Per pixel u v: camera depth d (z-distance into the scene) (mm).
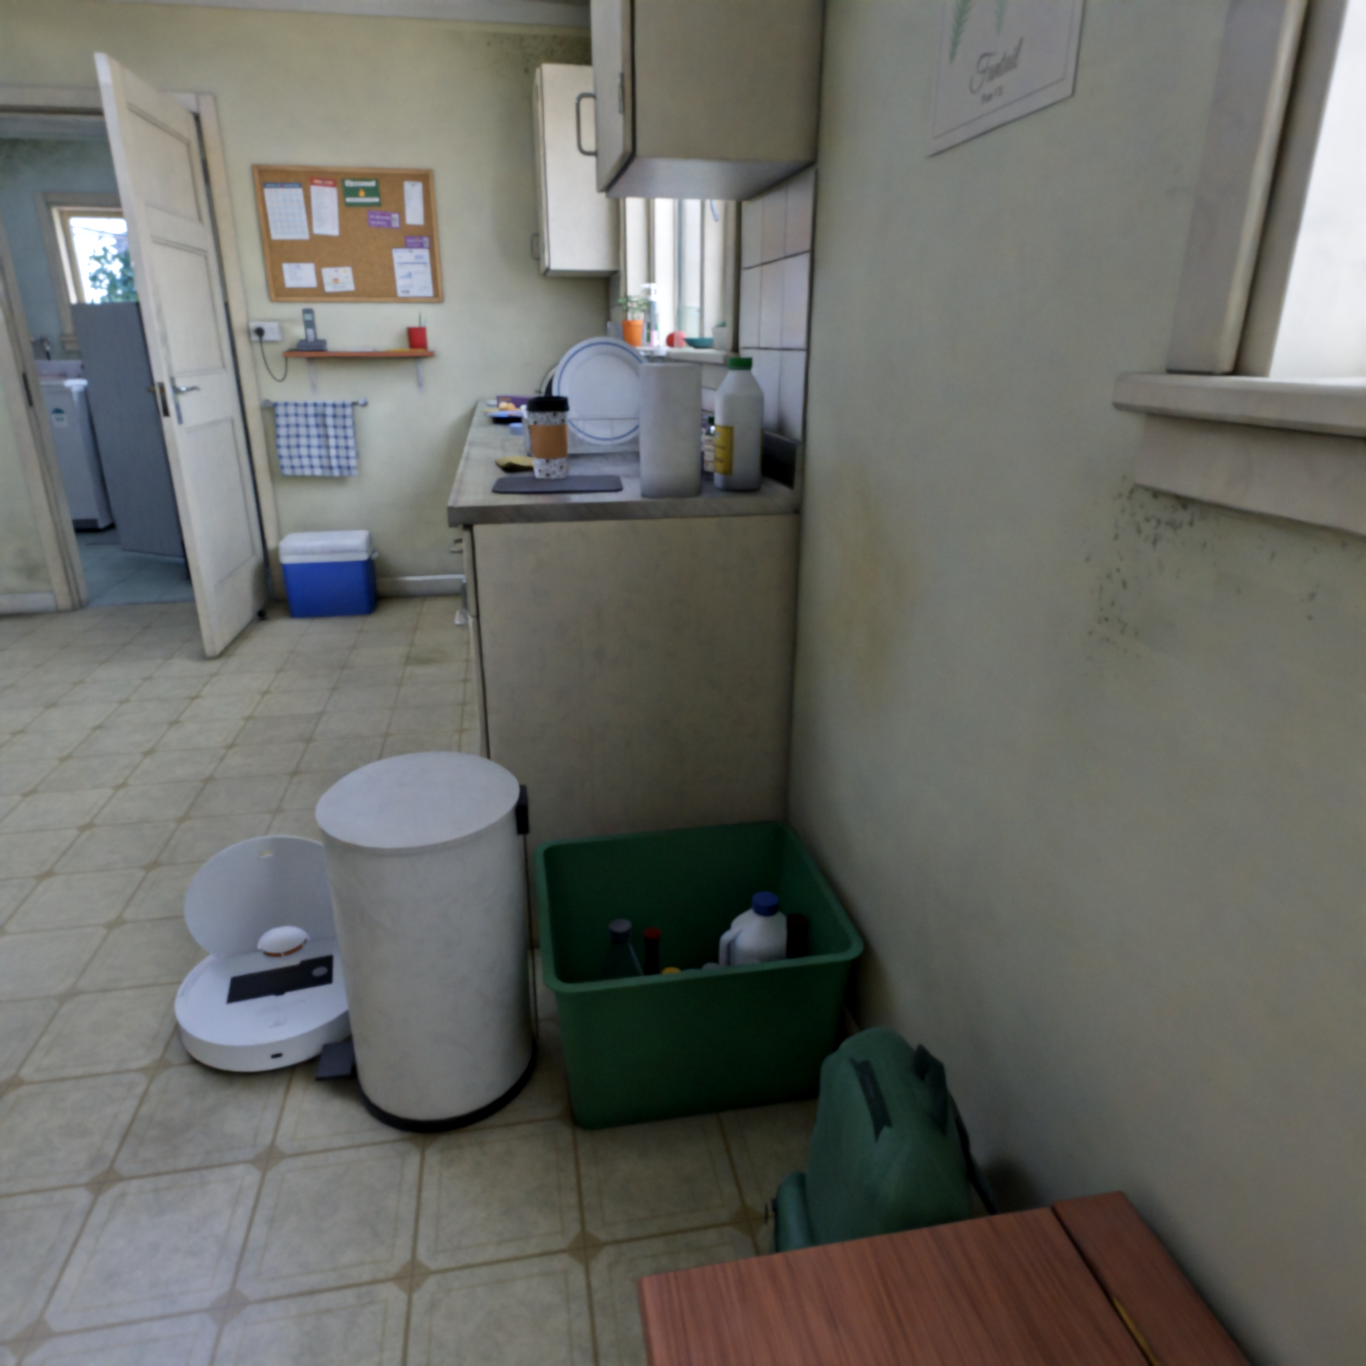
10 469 3972
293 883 1708
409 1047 1378
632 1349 1126
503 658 1645
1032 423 915
